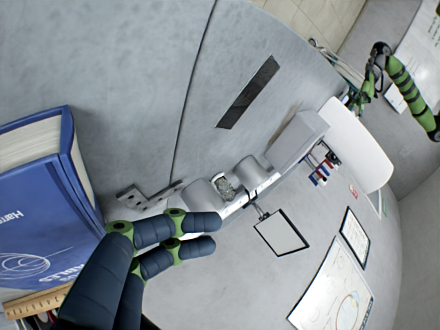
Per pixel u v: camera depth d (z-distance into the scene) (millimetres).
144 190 140
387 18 819
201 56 72
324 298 518
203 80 86
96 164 79
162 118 91
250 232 674
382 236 982
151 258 76
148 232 75
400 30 745
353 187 1245
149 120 85
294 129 263
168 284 447
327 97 322
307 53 121
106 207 118
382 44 211
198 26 55
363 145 302
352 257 730
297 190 932
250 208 752
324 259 674
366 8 1026
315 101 275
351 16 1224
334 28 1355
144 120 83
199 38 61
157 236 79
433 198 836
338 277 611
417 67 818
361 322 395
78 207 52
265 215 423
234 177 318
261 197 776
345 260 697
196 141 135
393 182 1885
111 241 54
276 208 798
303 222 795
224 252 587
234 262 571
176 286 451
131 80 59
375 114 1921
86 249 84
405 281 590
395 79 245
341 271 641
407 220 1256
